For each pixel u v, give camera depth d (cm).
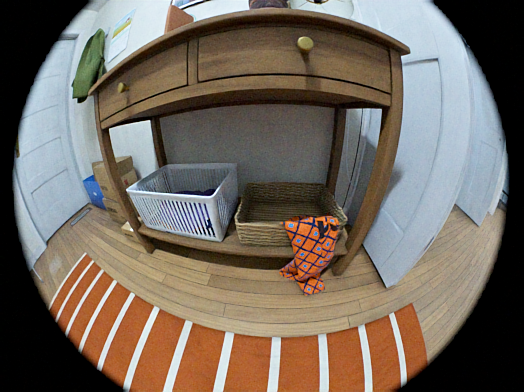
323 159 66.8
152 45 16.9
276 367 18.2
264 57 20.7
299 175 71.7
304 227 38.4
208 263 55.8
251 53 20.5
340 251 41.2
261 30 17.9
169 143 70.0
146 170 79.5
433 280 24.4
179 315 32.2
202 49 20.1
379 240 46.4
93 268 33.6
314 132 61.7
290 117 60.0
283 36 18.3
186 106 50.3
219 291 44.1
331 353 19.5
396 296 29.5
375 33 12.5
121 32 31.7
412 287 28.9
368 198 32.7
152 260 52.2
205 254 60.3
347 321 28.8
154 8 28.4
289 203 68.6
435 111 18.0
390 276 34.3
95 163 81.7
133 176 72.6
